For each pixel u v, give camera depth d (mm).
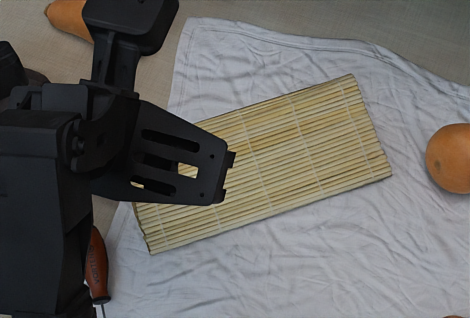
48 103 575
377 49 1030
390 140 992
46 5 1059
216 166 619
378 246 952
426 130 995
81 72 1029
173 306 935
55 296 546
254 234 959
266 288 940
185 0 1057
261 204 960
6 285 552
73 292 567
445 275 939
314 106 996
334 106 994
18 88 656
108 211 972
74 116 536
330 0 1054
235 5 1054
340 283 940
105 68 601
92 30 607
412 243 951
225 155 620
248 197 964
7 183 530
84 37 1015
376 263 946
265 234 959
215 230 951
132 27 595
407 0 1052
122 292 941
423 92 1011
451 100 1007
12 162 524
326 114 992
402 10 1047
